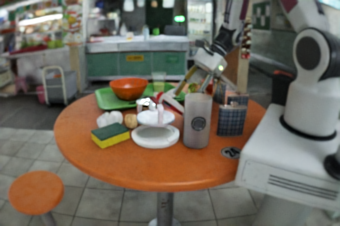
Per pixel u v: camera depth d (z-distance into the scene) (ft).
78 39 10.824
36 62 12.478
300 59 1.292
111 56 12.614
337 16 15.566
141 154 1.973
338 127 1.413
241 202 4.420
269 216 1.638
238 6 2.085
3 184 4.416
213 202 4.501
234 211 4.177
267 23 16.081
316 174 0.945
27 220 3.525
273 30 15.281
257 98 11.371
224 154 1.960
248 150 1.202
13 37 13.907
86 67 12.808
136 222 3.963
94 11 11.794
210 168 1.767
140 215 4.157
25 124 7.988
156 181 1.618
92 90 12.518
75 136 2.247
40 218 3.680
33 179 2.869
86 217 3.962
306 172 0.983
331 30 17.125
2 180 4.555
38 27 18.105
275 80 10.157
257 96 11.705
